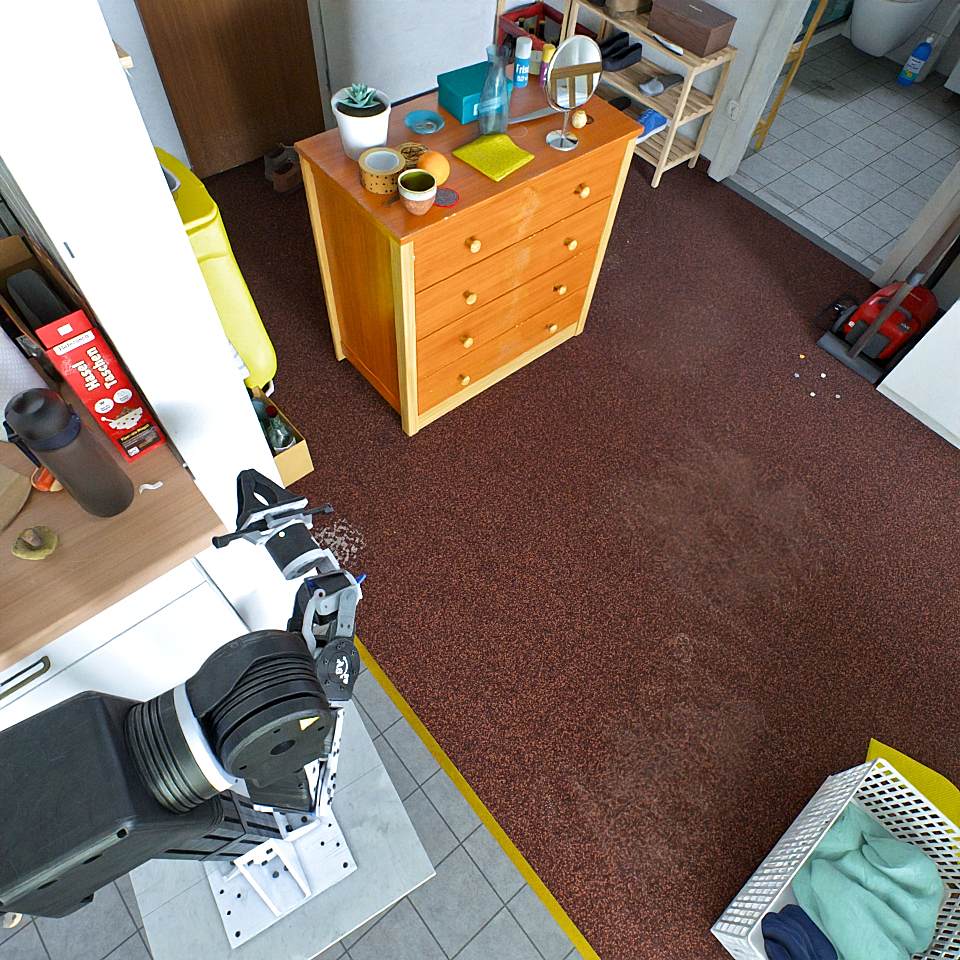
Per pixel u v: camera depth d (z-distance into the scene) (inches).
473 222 63.16
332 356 91.02
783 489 84.58
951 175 91.14
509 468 83.28
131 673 43.80
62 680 39.04
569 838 61.71
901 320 91.62
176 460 39.69
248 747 20.08
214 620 46.21
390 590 73.48
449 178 62.63
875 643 74.27
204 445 39.07
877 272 106.11
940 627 75.88
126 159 24.92
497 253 69.38
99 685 42.19
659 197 115.86
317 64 108.26
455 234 62.66
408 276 62.27
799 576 78.08
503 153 65.03
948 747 68.69
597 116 70.27
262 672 21.08
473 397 88.96
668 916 58.98
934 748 68.54
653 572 76.99
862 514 83.40
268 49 100.40
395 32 112.76
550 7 126.68
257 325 77.29
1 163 24.93
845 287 106.56
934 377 85.68
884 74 145.92
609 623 73.26
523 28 123.04
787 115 133.69
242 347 78.67
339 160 62.89
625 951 57.38
